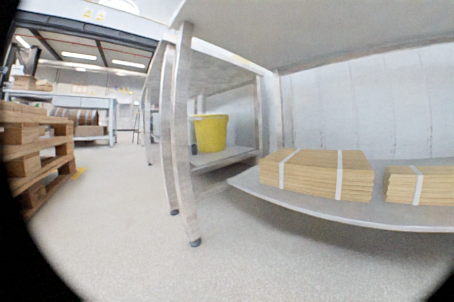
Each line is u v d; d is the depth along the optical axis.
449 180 0.093
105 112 3.782
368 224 0.147
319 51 0.564
